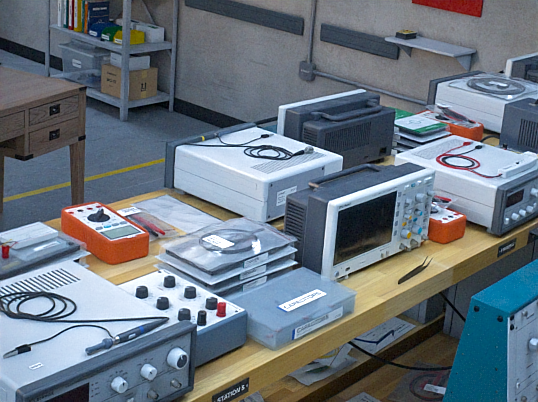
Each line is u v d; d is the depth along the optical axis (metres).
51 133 4.367
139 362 1.238
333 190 1.721
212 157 1.983
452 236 1.946
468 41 5.329
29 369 1.163
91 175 5.572
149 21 7.017
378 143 2.356
